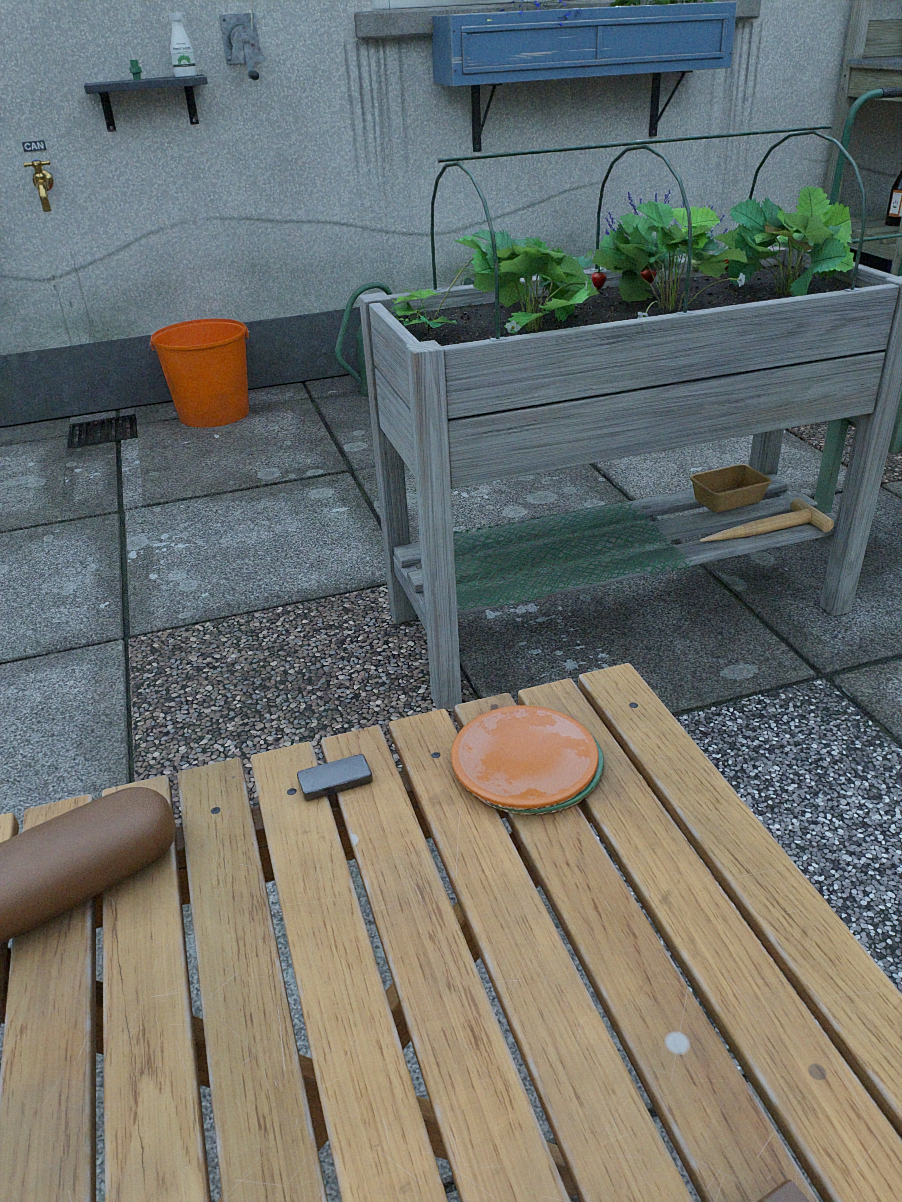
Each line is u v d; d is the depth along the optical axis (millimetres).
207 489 2431
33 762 1555
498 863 561
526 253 1324
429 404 1316
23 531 2280
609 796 603
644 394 1424
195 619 1908
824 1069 443
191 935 1247
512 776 606
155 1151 425
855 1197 395
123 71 2511
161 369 2949
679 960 507
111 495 2429
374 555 2099
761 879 541
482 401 1346
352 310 3041
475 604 1574
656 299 1562
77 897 529
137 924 534
